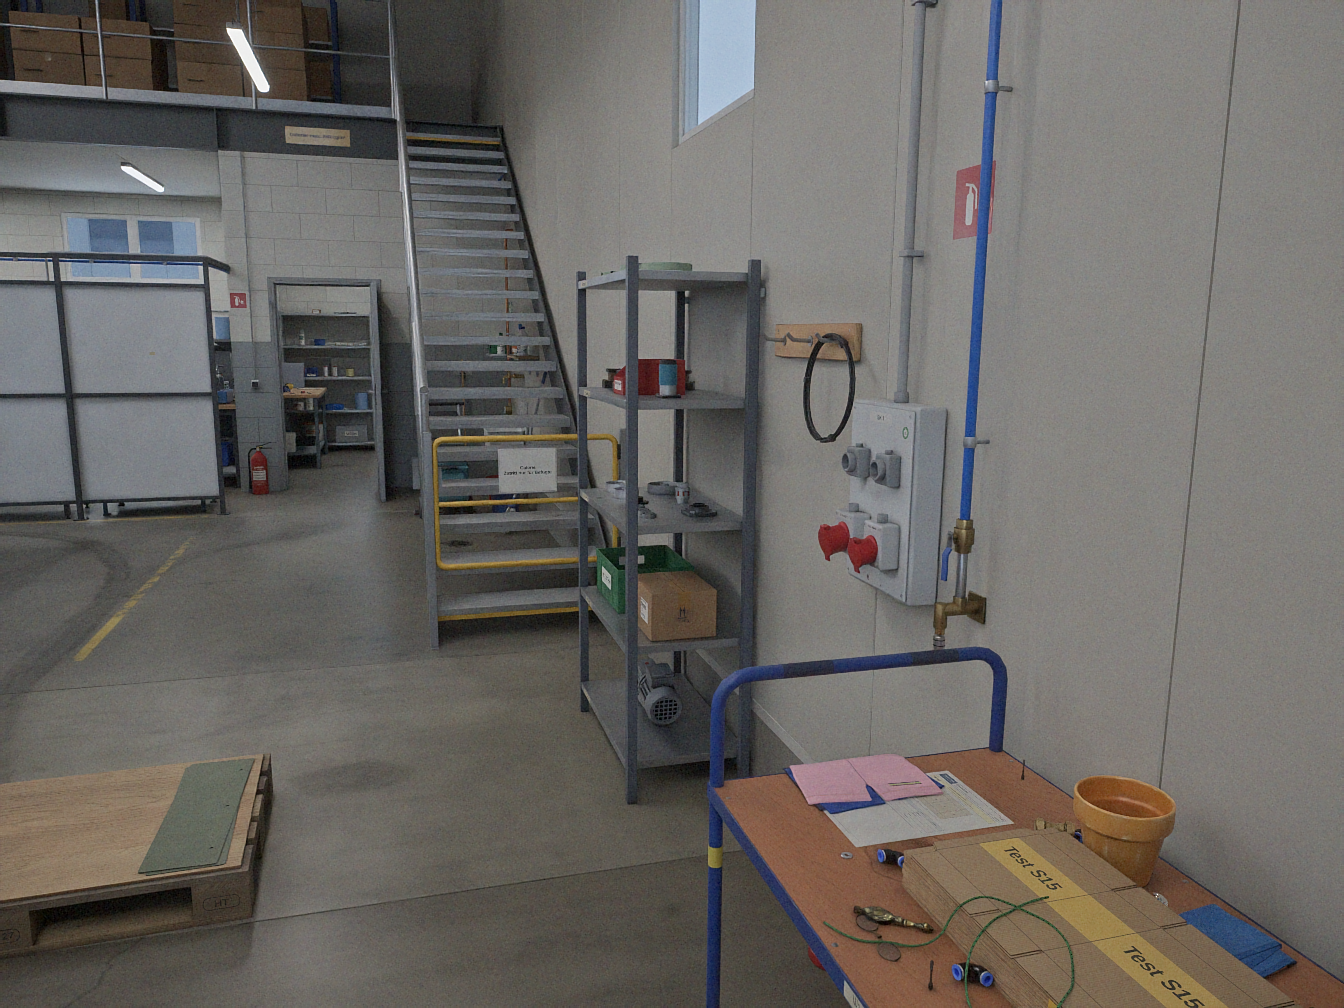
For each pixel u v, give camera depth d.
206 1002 2.369
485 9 11.100
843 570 2.739
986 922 1.272
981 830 1.633
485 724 4.063
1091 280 1.728
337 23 12.297
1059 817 1.680
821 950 1.325
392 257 9.848
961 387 2.135
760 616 3.385
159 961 2.521
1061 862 1.419
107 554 7.058
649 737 3.606
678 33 4.122
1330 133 1.283
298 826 3.214
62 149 9.287
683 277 3.161
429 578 4.968
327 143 9.601
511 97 9.220
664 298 4.399
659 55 4.321
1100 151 1.694
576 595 5.410
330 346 12.915
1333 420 1.295
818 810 1.697
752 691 3.493
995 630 2.050
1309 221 1.317
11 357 7.995
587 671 4.177
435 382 10.171
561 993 2.413
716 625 3.578
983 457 2.066
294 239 9.570
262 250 9.505
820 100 2.762
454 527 5.597
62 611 5.628
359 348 13.386
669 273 3.146
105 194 12.240
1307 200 1.318
